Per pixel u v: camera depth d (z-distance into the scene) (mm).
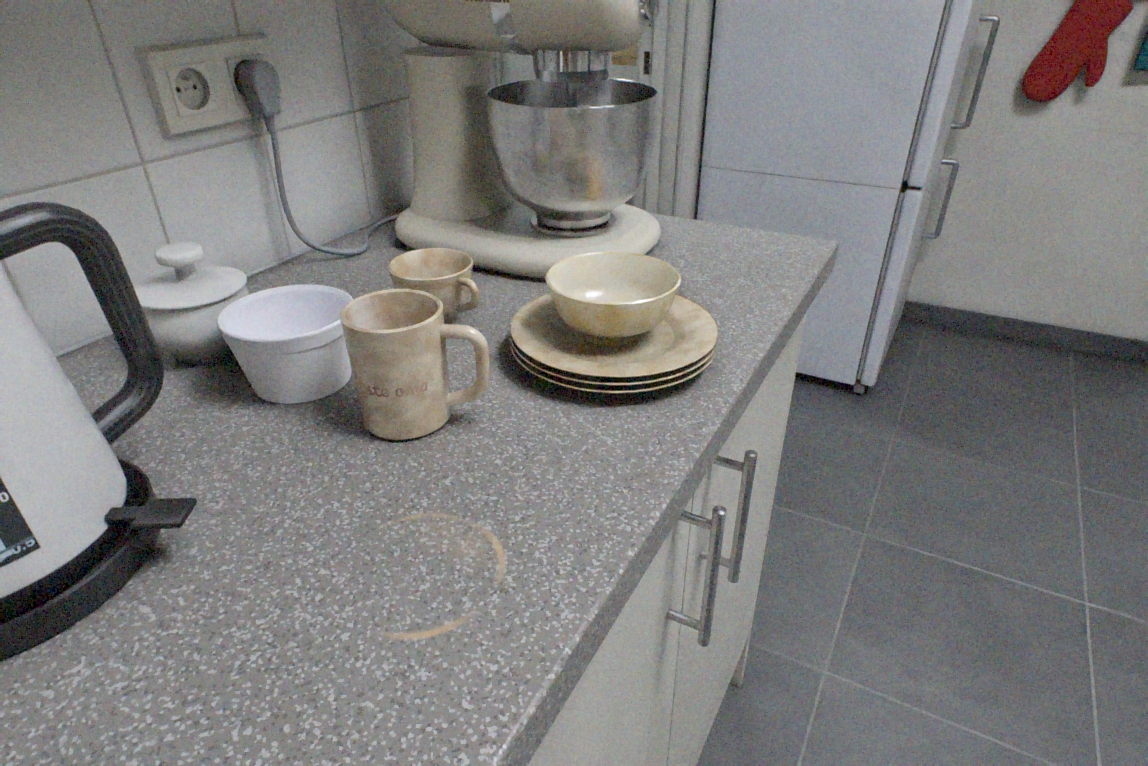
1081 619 1587
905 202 2012
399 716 383
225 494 537
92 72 686
